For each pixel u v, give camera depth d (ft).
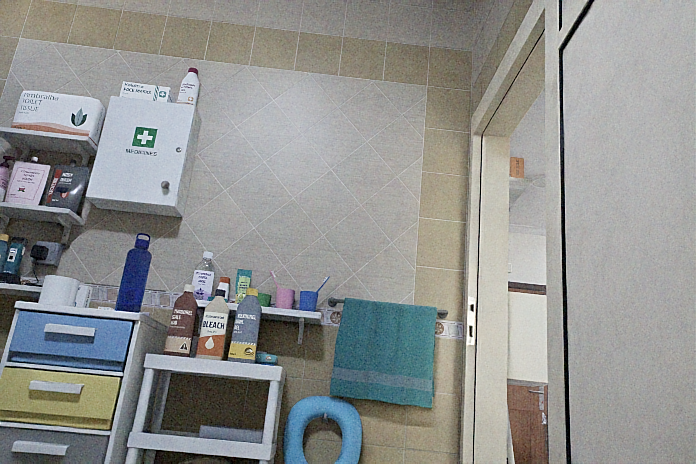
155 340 6.604
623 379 2.923
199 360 6.181
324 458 6.750
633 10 3.229
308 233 7.571
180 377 6.941
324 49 8.436
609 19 3.547
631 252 2.963
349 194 7.769
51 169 7.657
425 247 7.597
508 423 6.970
